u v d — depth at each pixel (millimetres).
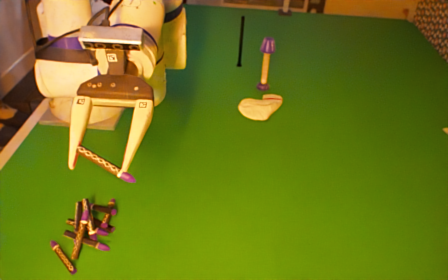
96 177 939
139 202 882
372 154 1055
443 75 1440
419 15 1797
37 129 1077
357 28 1768
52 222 826
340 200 915
